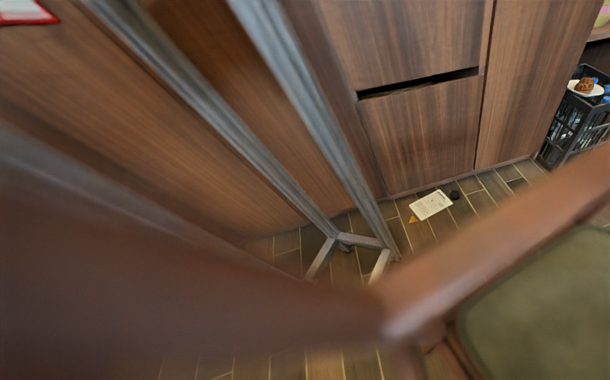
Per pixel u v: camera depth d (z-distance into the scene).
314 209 0.669
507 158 1.065
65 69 0.396
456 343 0.346
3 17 0.332
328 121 0.366
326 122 0.355
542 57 0.710
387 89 1.066
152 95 0.462
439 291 0.127
